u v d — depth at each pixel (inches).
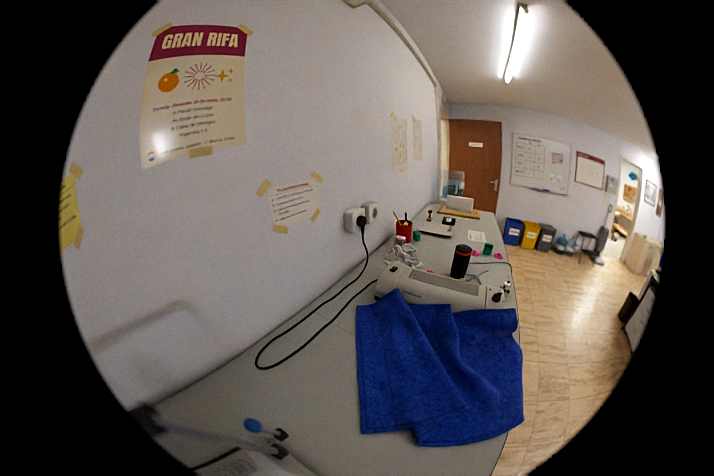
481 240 31.21
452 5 14.60
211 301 9.88
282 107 12.49
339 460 3.80
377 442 5.26
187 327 7.73
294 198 15.89
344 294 20.81
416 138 41.81
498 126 74.34
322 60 14.01
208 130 8.09
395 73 27.75
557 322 31.34
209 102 7.35
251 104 10.14
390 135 29.68
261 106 10.90
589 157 41.71
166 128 5.41
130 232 4.41
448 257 26.95
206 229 9.50
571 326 25.80
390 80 26.58
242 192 11.56
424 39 32.07
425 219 44.75
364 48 18.71
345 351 13.25
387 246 32.21
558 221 70.50
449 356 10.62
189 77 5.18
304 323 16.34
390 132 29.51
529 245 81.33
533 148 69.73
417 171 45.69
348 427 6.51
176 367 5.67
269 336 14.21
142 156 4.46
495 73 40.89
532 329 34.78
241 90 8.98
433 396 8.02
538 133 64.02
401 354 12.04
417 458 3.54
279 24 8.26
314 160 17.03
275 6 6.59
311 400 8.51
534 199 79.47
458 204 49.07
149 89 3.00
